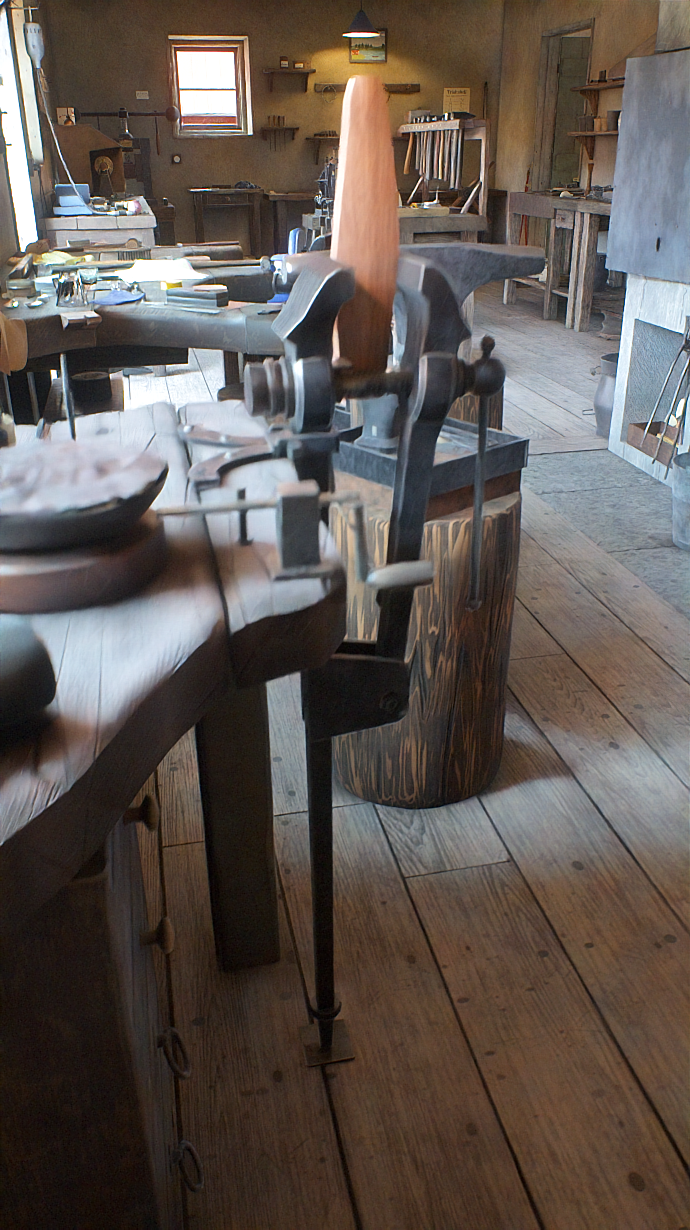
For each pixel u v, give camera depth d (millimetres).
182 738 2111
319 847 1211
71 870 501
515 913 1620
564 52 8162
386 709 1120
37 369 2846
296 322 900
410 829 1822
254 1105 1299
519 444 1705
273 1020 1426
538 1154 1232
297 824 1839
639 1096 1306
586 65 8222
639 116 3404
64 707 541
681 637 2524
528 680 2328
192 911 1631
